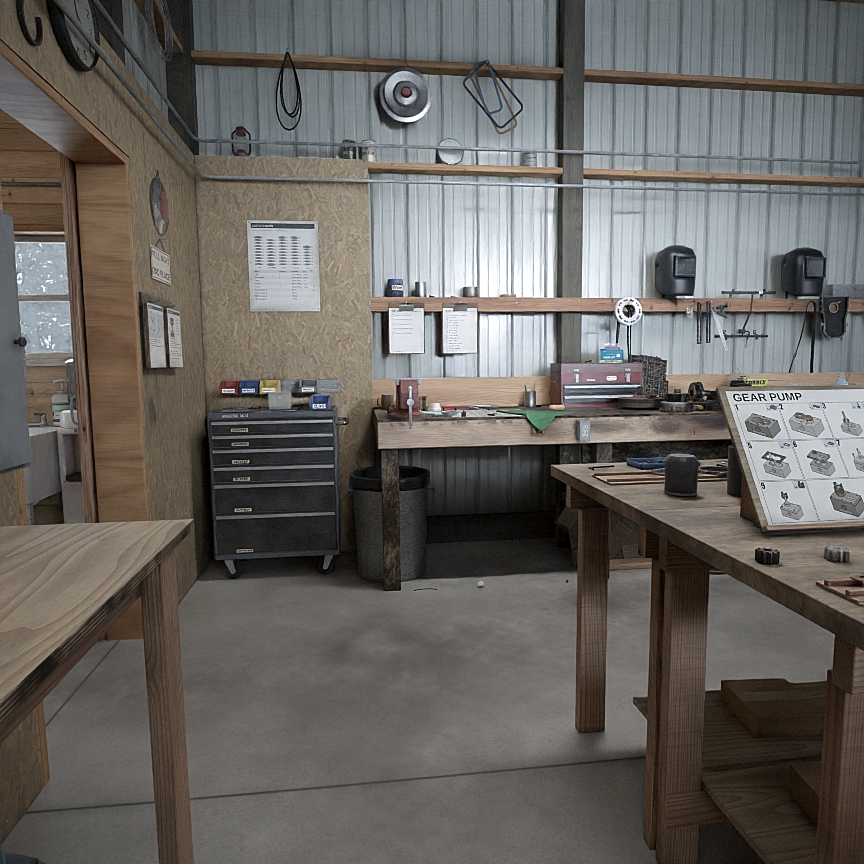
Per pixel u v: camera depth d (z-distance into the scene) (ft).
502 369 13.459
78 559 3.095
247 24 12.119
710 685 7.438
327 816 5.341
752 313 14.043
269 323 12.319
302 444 11.138
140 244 8.742
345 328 12.513
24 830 5.192
